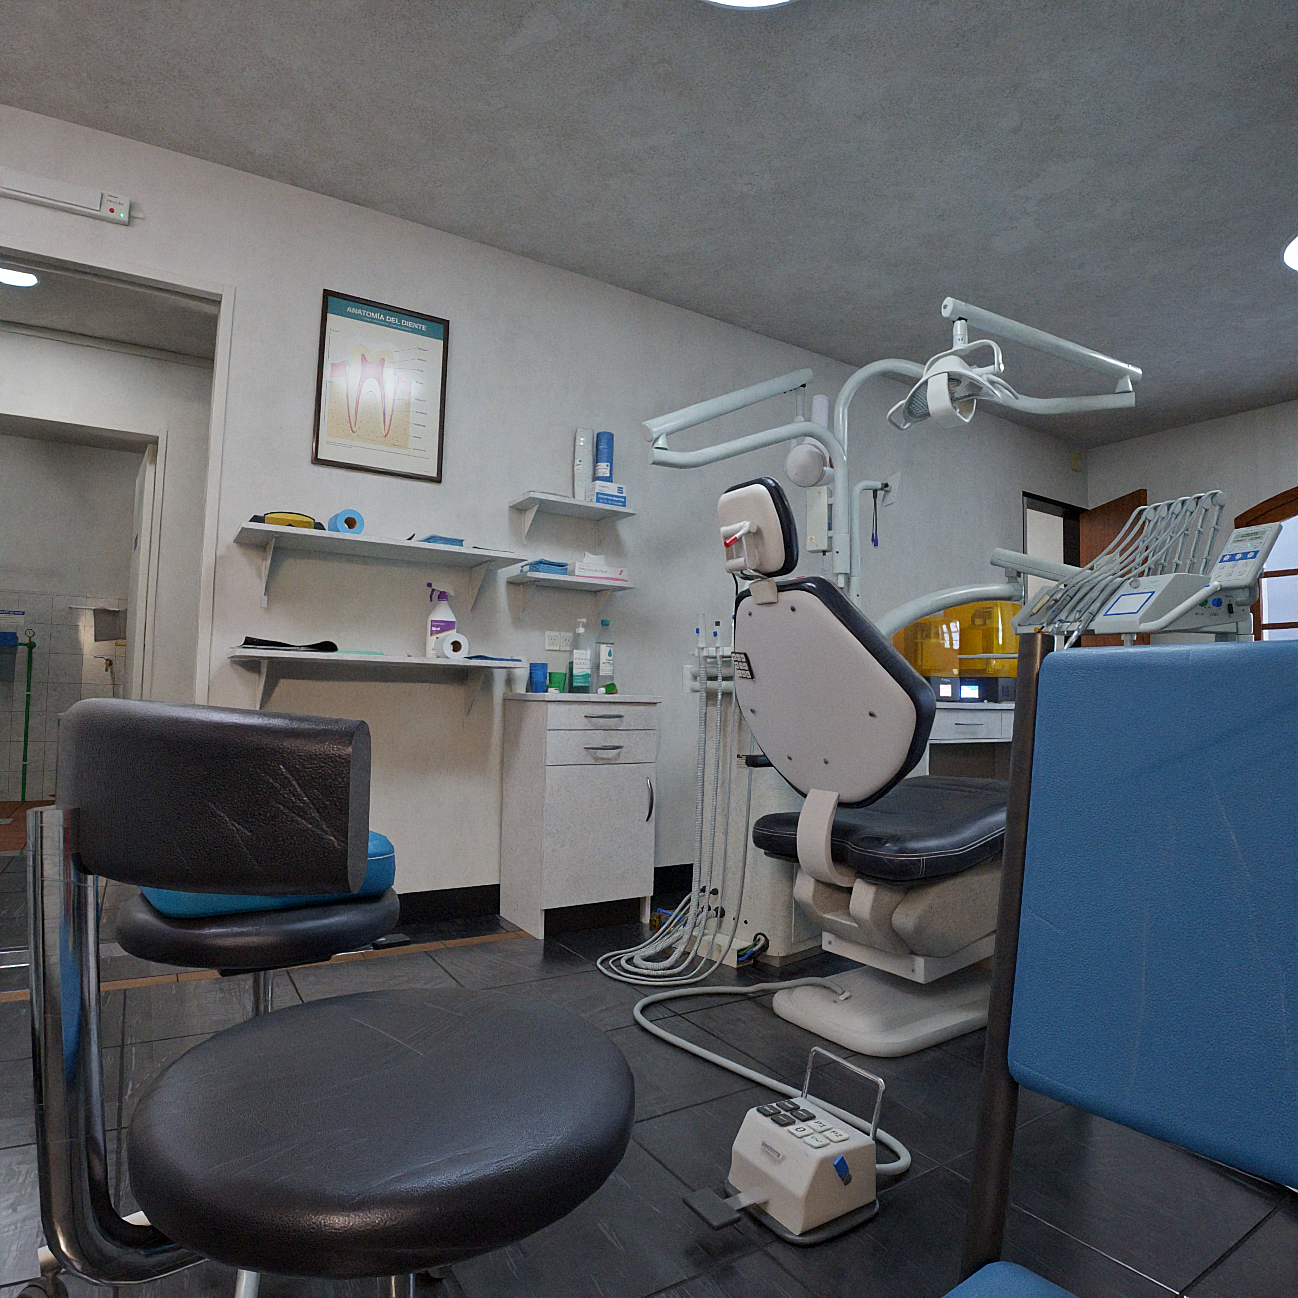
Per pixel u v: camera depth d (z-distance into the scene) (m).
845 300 3.361
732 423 3.595
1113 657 0.436
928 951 1.872
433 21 1.945
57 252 2.249
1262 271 2.954
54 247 2.245
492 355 2.991
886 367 2.974
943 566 4.347
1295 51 1.902
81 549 5.480
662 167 2.523
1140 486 4.894
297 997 2.044
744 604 1.938
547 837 2.635
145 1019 1.851
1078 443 5.086
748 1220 1.193
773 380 3.088
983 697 4.020
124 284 2.434
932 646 4.274
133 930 0.937
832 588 1.778
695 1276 1.069
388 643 2.753
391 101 2.231
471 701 2.838
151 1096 0.526
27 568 5.302
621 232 2.898
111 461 5.592
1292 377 3.903
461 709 2.884
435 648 2.652
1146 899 0.398
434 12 1.917
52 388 3.684
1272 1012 0.345
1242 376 3.931
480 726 2.920
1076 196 2.580
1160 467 4.794
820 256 3.025
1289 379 3.930
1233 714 0.382
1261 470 4.322
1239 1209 1.191
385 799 2.728
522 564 3.030
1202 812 0.385
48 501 5.378
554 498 2.889
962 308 2.346
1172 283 3.090
